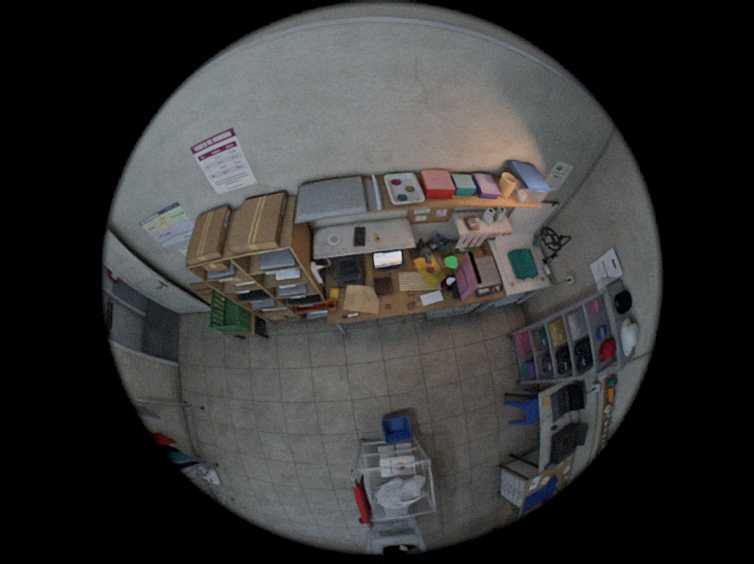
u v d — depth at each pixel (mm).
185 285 2018
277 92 648
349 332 2487
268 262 1306
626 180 735
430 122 937
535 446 1819
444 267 1959
